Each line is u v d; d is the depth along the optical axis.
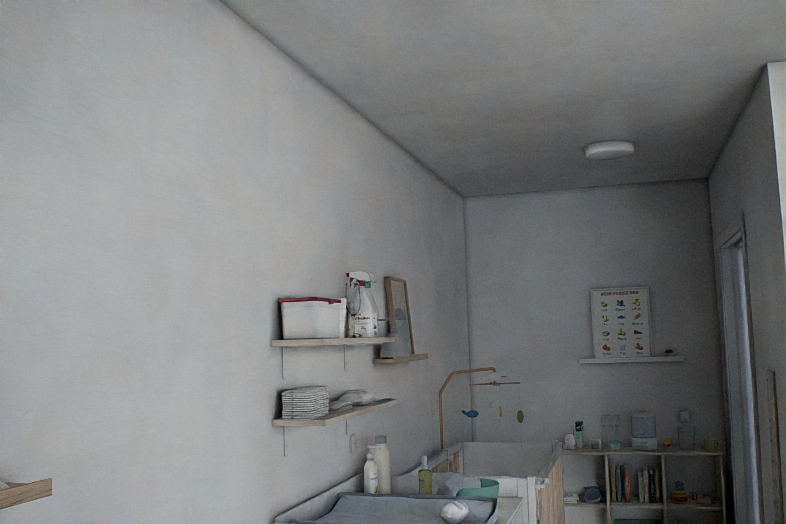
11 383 1.449
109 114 1.788
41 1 1.582
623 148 4.201
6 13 1.485
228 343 2.268
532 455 4.698
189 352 2.062
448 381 4.512
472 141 4.133
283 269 2.667
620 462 5.273
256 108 2.536
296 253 2.781
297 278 2.777
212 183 2.233
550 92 3.325
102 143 1.757
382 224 3.802
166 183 2.003
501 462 4.749
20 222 1.497
